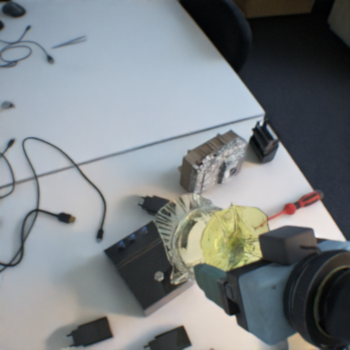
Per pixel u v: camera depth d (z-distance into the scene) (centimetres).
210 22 112.4
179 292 59.0
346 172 170.2
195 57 99.5
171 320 58.2
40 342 54.7
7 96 87.9
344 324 17.7
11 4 111.1
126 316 58.2
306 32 246.1
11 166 74.7
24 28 107.7
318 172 169.4
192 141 81.4
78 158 76.7
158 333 56.8
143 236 59.7
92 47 101.1
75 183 73.5
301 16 260.5
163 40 104.1
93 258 64.1
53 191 72.2
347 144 181.4
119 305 59.3
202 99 89.0
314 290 20.3
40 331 55.7
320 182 165.9
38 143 78.8
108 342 55.5
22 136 79.9
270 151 75.0
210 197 72.8
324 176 168.1
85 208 70.2
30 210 69.3
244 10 238.2
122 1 118.6
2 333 54.9
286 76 212.3
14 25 109.0
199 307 59.7
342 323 17.8
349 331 17.3
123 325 57.3
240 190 74.1
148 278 56.4
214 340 56.4
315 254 22.5
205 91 90.9
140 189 73.3
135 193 72.7
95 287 60.9
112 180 74.3
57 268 62.6
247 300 23.5
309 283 19.9
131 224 68.5
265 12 240.0
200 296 60.8
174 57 99.1
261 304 21.9
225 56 103.1
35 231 66.6
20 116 83.7
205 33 115.3
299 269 21.9
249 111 87.3
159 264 57.8
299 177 76.7
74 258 63.9
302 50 231.1
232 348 55.7
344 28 231.5
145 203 69.0
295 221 70.2
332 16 239.0
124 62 97.0
